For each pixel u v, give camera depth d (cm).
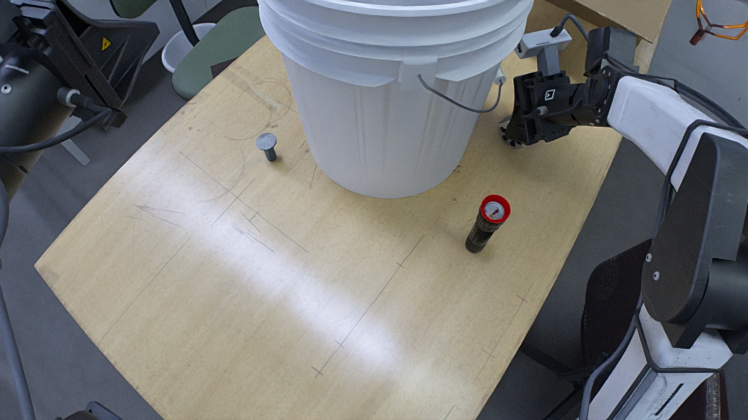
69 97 21.0
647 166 166.3
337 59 38.1
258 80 74.3
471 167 66.1
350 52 35.7
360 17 32.5
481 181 65.0
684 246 22.5
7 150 16.7
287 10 35.8
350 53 35.6
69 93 21.0
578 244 151.0
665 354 24.2
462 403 51.1
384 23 32.7
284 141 68.3
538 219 62.2
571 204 63.3
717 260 21.2
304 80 44.9
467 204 63.3
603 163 66.6
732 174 20.1
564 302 141.5
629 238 151.8
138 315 55.8
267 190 64.4
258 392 51.7
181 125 70.1
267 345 54.4
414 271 58.8
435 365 53.3
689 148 25.6
